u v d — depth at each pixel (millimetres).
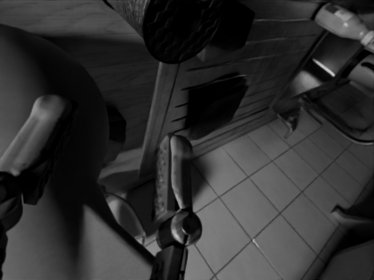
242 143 872
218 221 629
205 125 558
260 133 945
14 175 60
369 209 825
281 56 590
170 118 478
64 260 100
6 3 182
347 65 1157
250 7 374
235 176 753
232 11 328
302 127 1065
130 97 351
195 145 667
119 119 345
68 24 221
